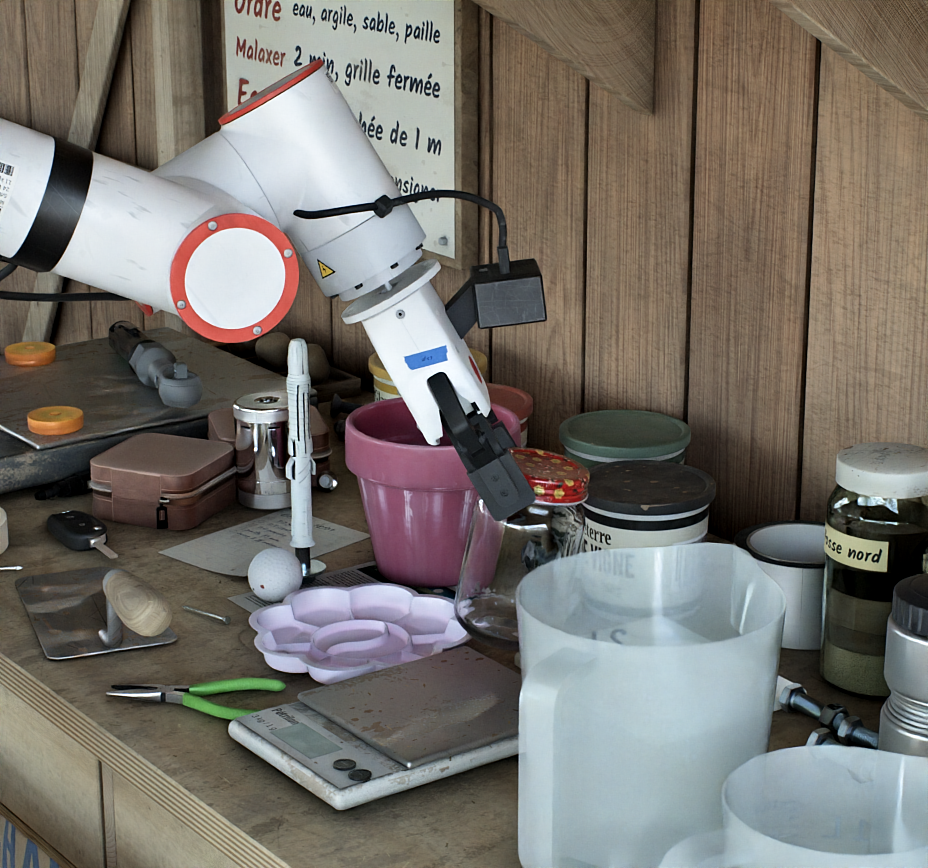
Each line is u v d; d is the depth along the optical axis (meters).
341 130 1.489
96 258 1.348
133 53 2.680
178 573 1.860
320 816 1.453
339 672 1.629
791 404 1.866
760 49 1.821
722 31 1.853
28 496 2.042
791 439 1.873
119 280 1.363
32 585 1.831
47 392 2.194
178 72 2.494
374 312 1.511
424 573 1.819
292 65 2.354
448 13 2.116
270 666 1.667
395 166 2.233
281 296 1.385
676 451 1.865
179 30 2.482
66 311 2.955
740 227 1.878
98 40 2.702
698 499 1.730
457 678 1.594
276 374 2.252
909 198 1.718
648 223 1.972
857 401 1.802
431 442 1.522
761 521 1.922
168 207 1.361
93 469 1.972
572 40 1.866
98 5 2.686
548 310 2.112
